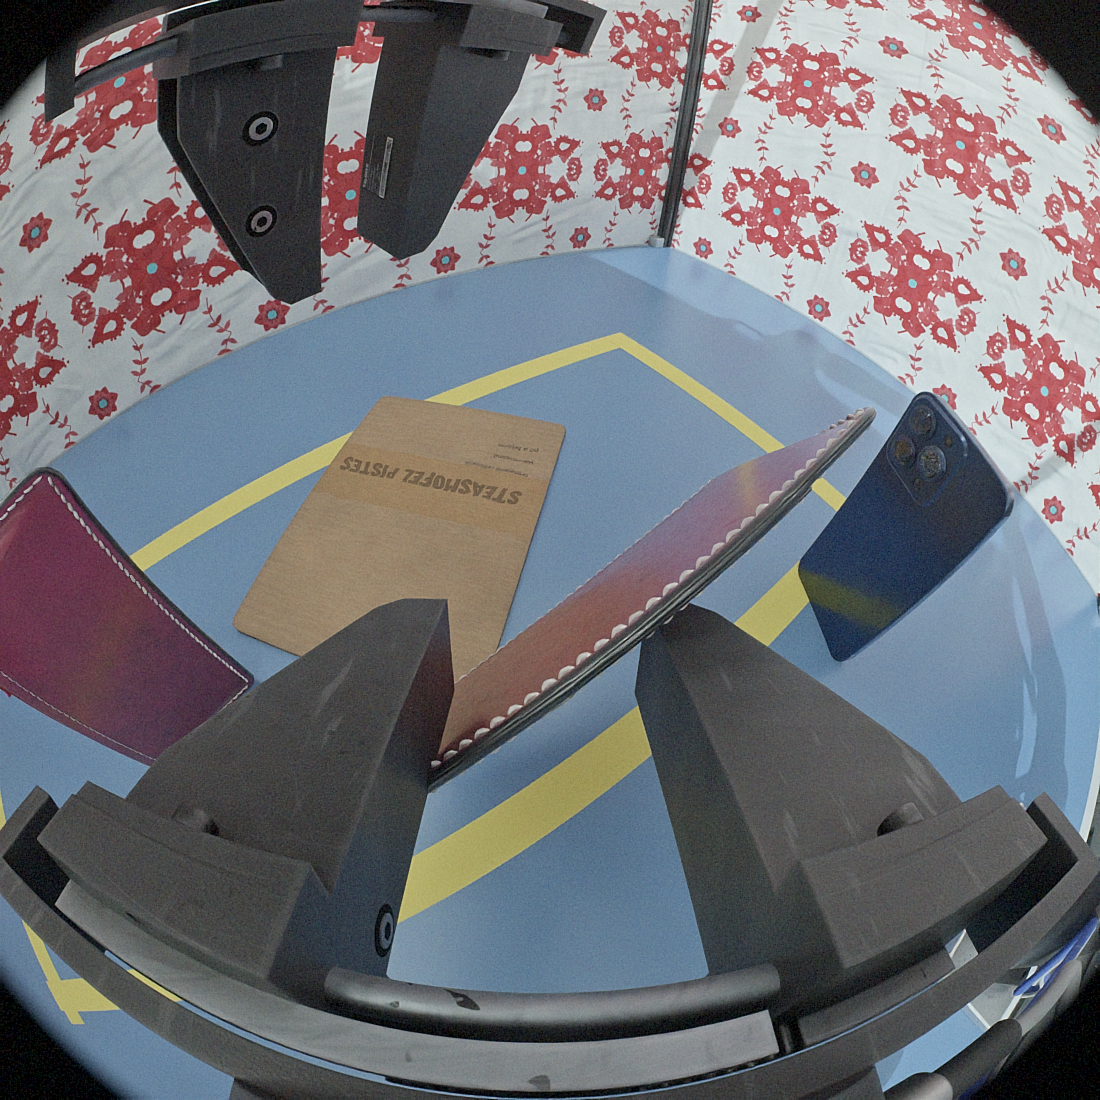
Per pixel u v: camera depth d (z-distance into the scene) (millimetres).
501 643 226
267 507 268
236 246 87
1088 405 226
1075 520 289
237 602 226
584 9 65
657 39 332
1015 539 309
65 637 91
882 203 343
